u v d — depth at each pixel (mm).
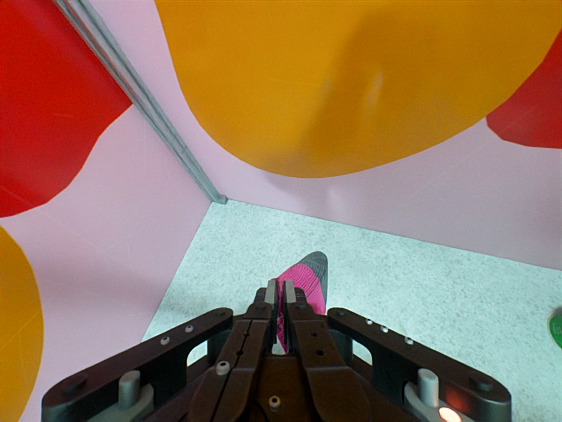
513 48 142
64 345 251
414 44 155
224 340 89
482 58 151
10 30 165
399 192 307
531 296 355
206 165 395
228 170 389
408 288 377
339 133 245
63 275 235
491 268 381
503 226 308
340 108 217
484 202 276
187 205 420
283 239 442
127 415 55
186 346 75
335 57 177
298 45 177
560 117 170
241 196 472
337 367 56
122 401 57
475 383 56
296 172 335
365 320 89
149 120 293
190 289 408
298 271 157
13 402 215
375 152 254
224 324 89
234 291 399
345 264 406
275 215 472
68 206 226
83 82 217
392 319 356
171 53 216
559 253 327
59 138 207
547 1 122
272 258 424
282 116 246
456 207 301
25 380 221
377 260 405
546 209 257
